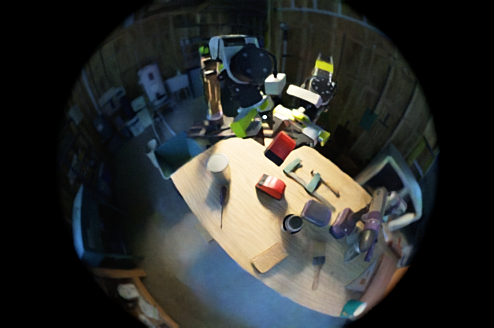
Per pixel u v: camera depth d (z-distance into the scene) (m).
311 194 0.452
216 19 1.529
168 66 1.995
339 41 0.520
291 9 0.411
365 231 0.160
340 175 0.496
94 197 0.463
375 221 0.150
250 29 2.425
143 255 0.743
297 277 0.258
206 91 0.425
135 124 1.929
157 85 1.790
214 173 0.424
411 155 0.409
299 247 0.331
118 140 1.794
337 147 1.619
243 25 2.010
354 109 0.943
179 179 0.509
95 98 0.758
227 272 0.783
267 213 0.418
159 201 1.198
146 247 0.819
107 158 1.681
